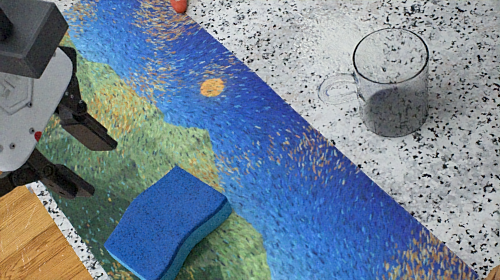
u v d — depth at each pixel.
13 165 0.505
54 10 0.431
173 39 0.811
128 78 0.790
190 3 0.840
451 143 0.662
